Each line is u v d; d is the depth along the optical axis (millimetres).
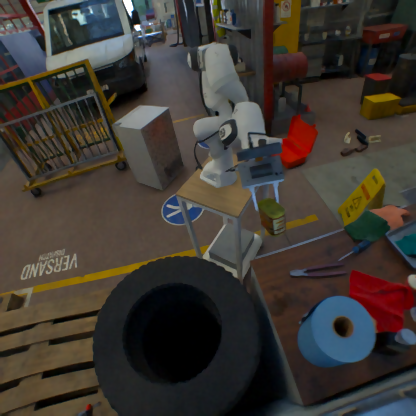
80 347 1237
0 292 2037
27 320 1383
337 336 553
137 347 954
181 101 4582
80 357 1196
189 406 633
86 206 2770
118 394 673
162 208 2564
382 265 871
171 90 5153
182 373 1438
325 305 619
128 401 656
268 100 2793
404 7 4060
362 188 1841
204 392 660
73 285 2021
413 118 3235
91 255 2243
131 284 971
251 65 2908
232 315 835
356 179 2465
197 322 1653
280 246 2045
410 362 630
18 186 3377
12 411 1062
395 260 873
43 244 2426
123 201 2734
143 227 2414
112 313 887
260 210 714
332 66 4603
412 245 895
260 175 694
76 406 1026
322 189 2434
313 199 2361
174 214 2480
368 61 4489
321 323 586
